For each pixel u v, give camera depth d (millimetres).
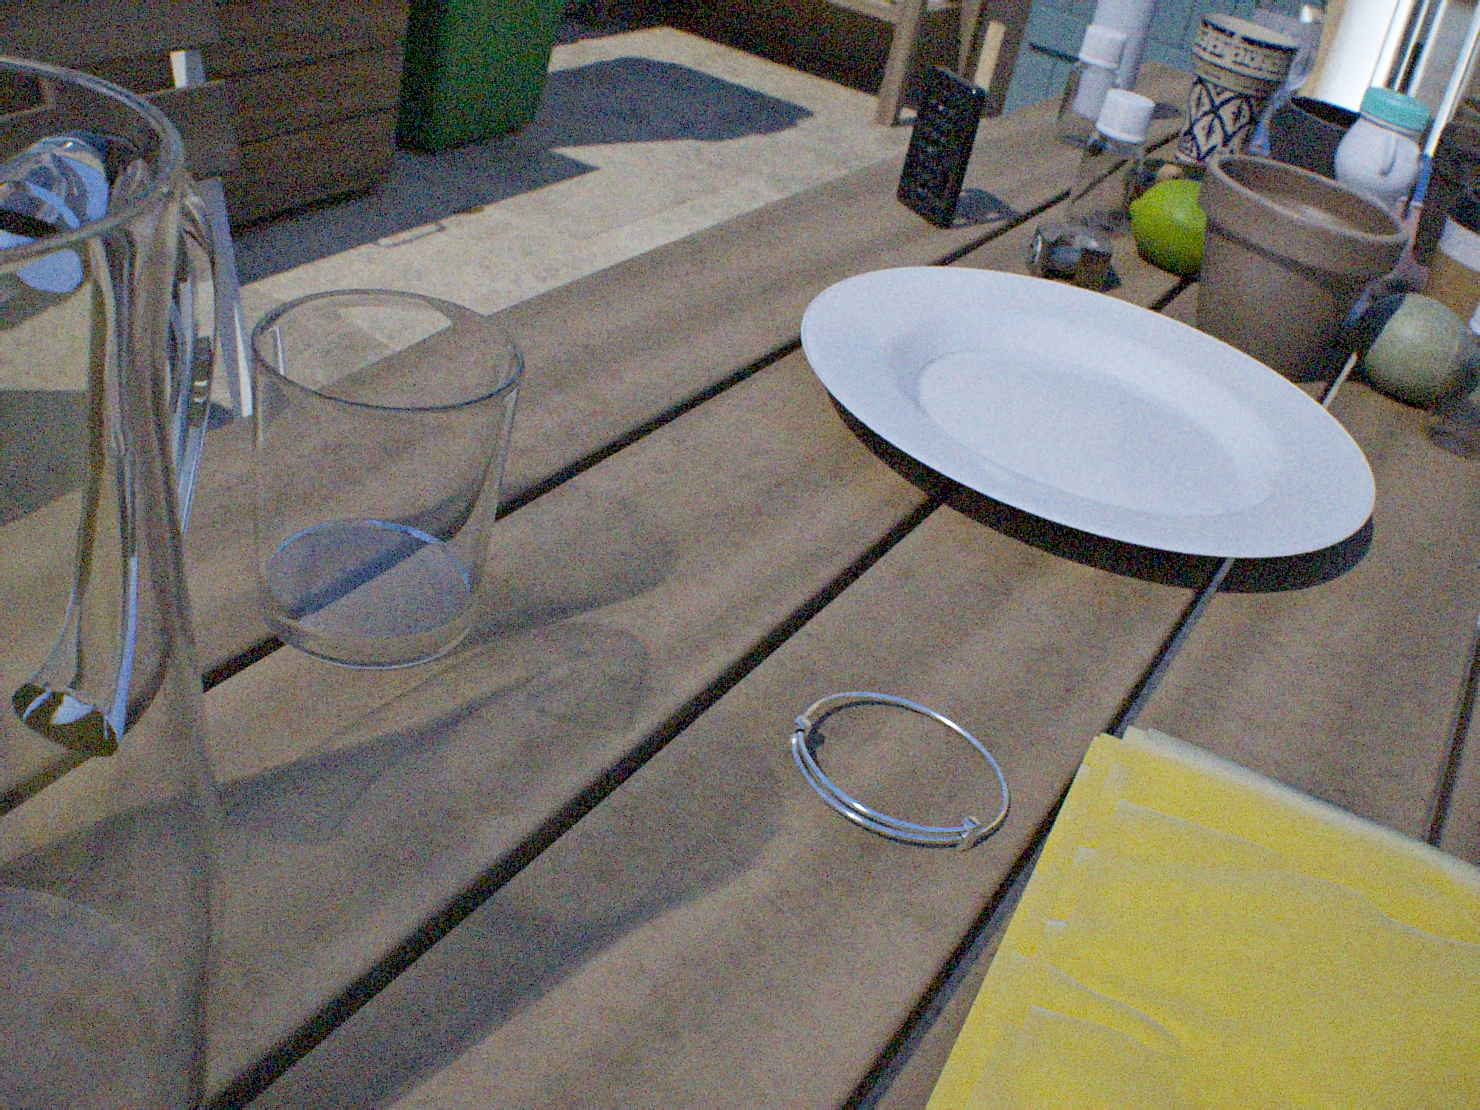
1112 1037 363
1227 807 452
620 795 441
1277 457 693
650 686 487
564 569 533
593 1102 348
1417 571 664
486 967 377
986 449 664
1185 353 771
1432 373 811
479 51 2988
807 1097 361
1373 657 591
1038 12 3920
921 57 4265
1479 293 851
